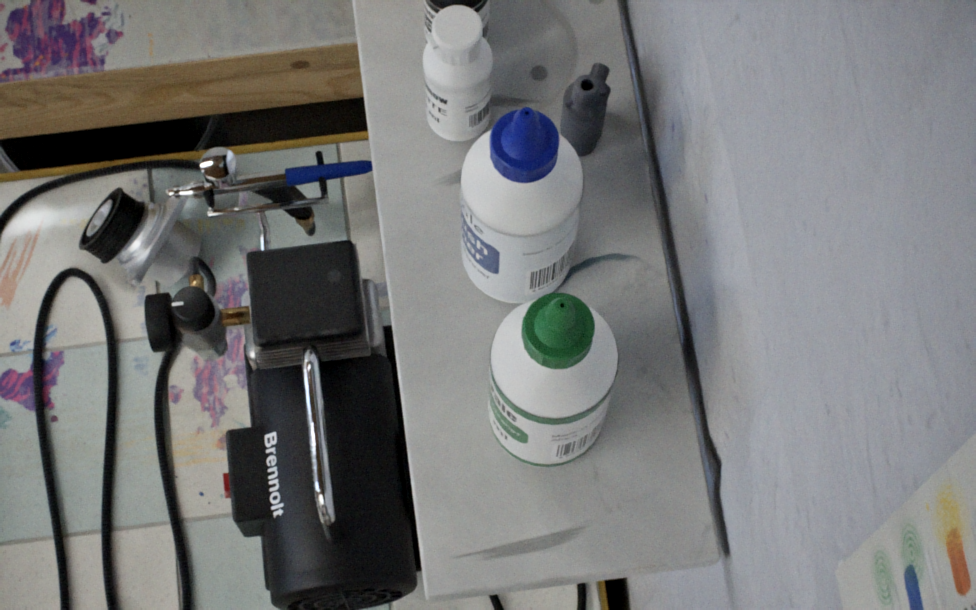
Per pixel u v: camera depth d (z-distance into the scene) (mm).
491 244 784
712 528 816
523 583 807
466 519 817
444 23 801
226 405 1304
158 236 1277
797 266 602
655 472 825
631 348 847
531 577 807
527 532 815
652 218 872
